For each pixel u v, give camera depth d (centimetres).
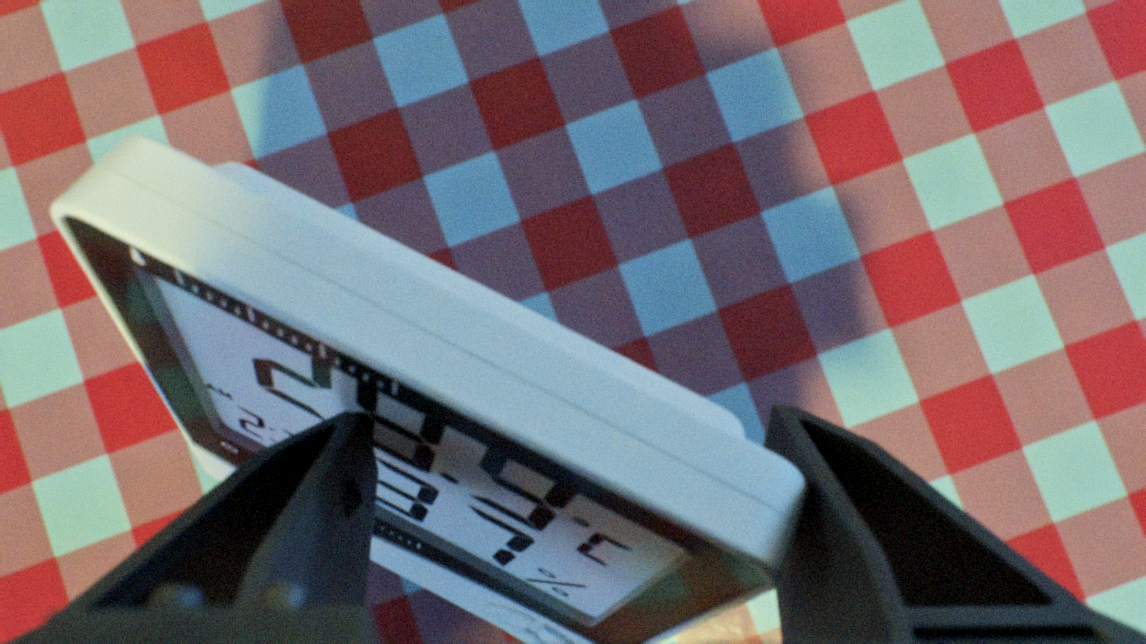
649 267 19.8
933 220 19.9
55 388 19.7
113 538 19.4
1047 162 20.0
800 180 20.0
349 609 5.9
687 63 20.3
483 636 19.2
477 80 20.2
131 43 20.4
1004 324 19.7
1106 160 20.0
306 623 5.9
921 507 10.3
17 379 19.7
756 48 20.3
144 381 19.7
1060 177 20.0
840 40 20.3
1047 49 20.2
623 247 19.9
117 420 19.6
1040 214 19.9
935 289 19.8
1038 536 19.3
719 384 19.6
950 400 19.6
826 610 9.7
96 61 20.3
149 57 20.3
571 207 20.0
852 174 20.0
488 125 20.2
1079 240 19.8
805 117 20.1
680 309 19.8
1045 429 19.5
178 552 10.0
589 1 20.4
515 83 20.2
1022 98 20.1
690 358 19.7
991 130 20.1
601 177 20.0
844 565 9.0
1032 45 20.2
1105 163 20.0
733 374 19.6
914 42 20.3
